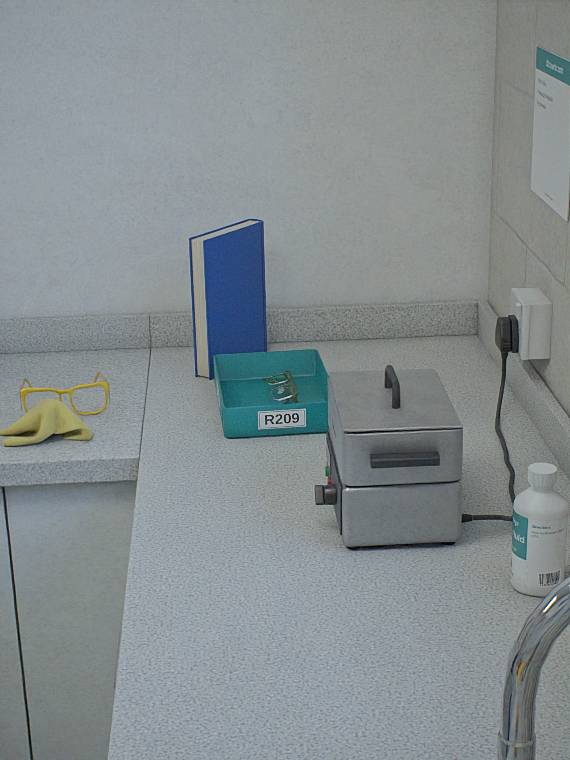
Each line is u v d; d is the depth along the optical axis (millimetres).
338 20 2181
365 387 1673
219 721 1280
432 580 1530
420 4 2180
